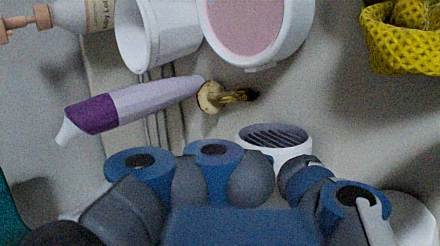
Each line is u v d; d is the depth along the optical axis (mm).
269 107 248
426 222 141
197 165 83
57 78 383
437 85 130
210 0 201
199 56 304
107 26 322
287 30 155
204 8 210
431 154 145
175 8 244
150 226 66
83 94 424
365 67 164
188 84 293
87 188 498
